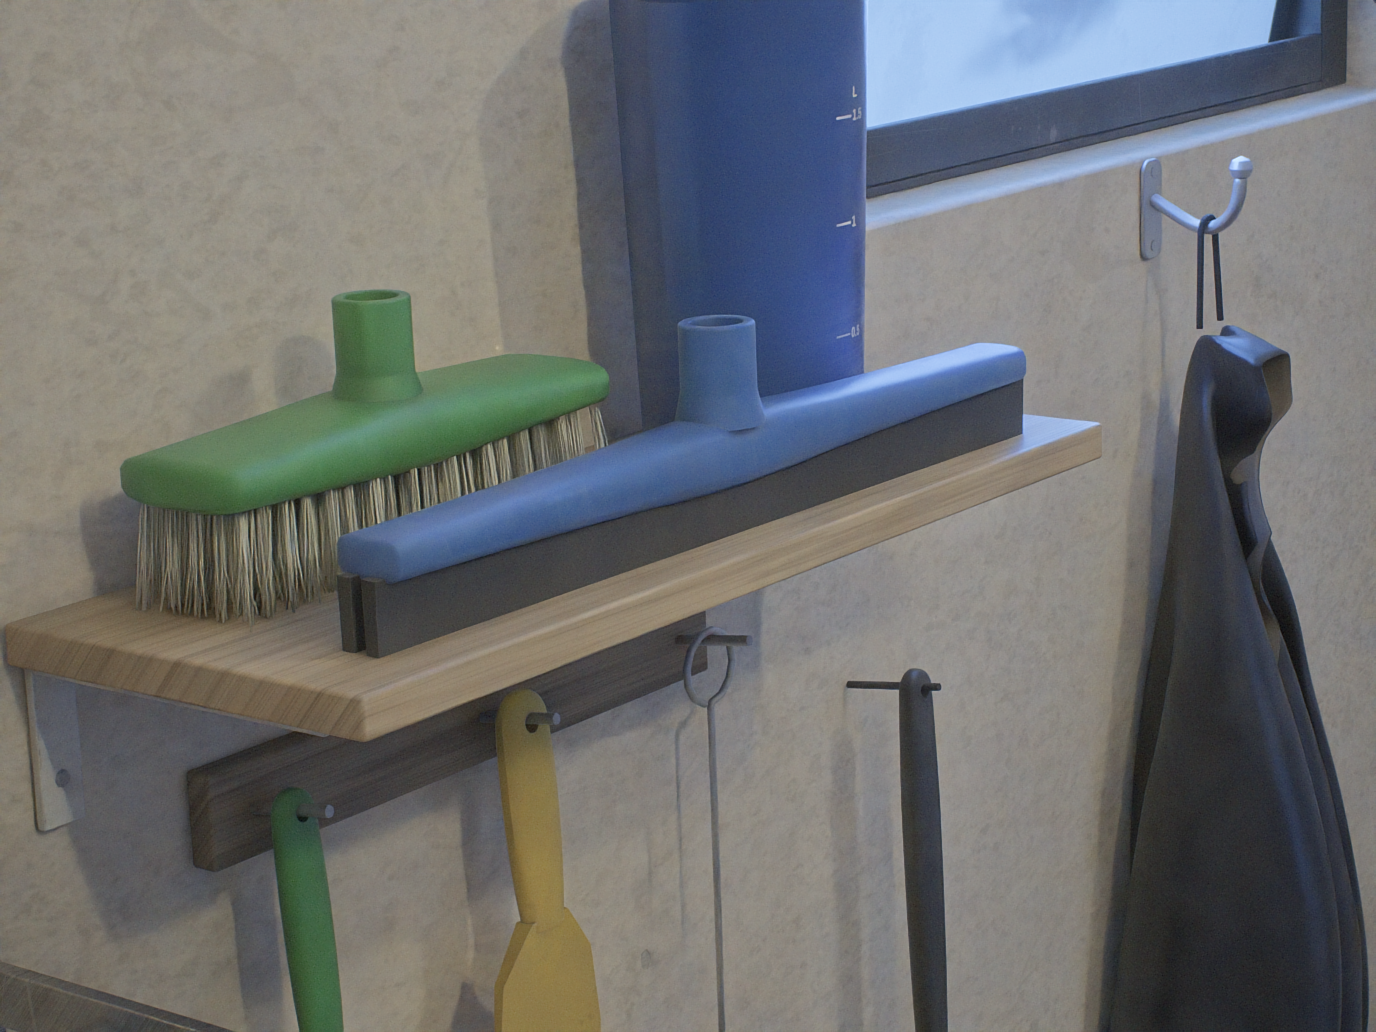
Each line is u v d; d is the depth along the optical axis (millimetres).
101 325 1290
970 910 1888
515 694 1459
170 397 1324
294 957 1353
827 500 1410
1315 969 1944
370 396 1313
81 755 1307
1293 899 1937
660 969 1645
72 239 1273
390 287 1423
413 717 1167
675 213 1445
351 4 1384
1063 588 1935
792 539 1350
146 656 1212
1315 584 2212
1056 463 1519
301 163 1370
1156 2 2087
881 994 1819
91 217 1279
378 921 1464
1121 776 2019
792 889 1735
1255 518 1944
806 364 1467
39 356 1265
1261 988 1948
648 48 1430
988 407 1504
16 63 1241
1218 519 1928
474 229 1464
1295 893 1937
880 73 1846
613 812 1597
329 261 1390
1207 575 1932
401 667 1178
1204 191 2020
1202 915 1949
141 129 1295
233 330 1348
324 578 1297
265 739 1391
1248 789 1931
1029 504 1892
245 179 1345
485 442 1345
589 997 1518
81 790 1299
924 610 1812
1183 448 1959
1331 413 2202
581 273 1529
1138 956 1973
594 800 1584
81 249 1277
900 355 1761
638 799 1613
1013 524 1880
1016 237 1845
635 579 1290
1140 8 2072
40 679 1275
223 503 1225
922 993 1752
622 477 1283
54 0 1253
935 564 1816
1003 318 1844
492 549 1226
